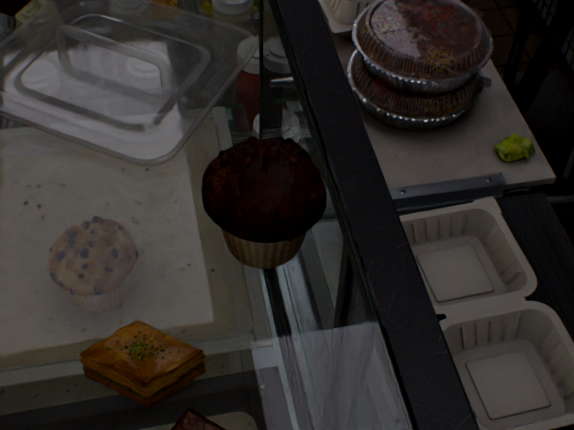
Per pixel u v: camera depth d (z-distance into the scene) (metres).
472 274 1.134
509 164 1.261
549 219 1.211
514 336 1.066
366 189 0.553
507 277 1.122
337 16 1.408
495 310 1.050
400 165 1.252
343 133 0.587
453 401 0.453
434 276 1.130
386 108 1.280
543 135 2.447
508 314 1.050
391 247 0.521
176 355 0.442
